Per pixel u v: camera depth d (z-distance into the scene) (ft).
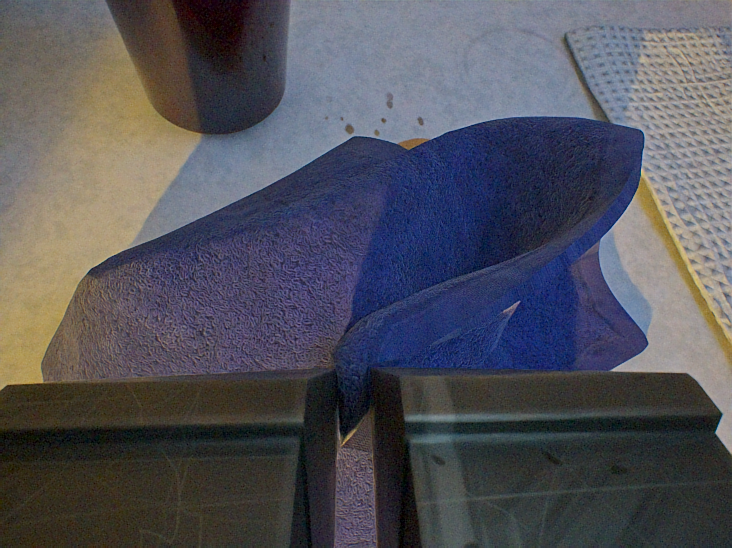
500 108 0.932
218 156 0.832
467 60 0.976
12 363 0.667
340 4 1.008
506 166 0.609
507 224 0.616
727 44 1.046
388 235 0.535
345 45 0.963
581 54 0.987
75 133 0.825
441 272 0.593
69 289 0.716
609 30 1.002
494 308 0.432
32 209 0.762
